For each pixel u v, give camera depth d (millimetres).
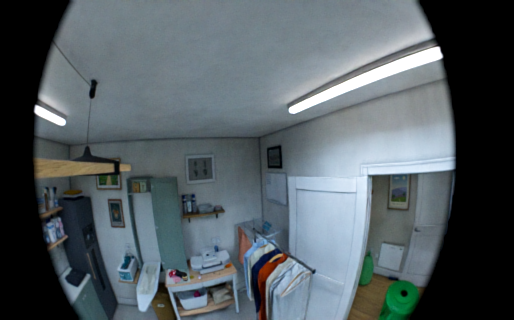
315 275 1308
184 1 277
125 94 637
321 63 587
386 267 1399
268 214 2598
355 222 997
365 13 249
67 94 326
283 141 2180
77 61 232
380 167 854
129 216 1724
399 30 215
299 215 1593
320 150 1542
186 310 1584
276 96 999
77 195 1051
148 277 1410
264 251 1455
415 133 525
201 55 524
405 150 626
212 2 302
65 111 429
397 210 1474
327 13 313
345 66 570
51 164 90
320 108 1253
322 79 735
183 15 321
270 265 1200
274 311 904
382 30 270
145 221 1838
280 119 1630
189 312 1557
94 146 1478
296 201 1639
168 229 1823
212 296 1938
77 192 1064
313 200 1437
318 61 575
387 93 729
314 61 580
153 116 1096
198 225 2239
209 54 527
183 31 382
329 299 1093
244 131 2191
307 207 1501
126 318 1091
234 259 2469
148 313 1440
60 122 406
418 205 991
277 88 876
